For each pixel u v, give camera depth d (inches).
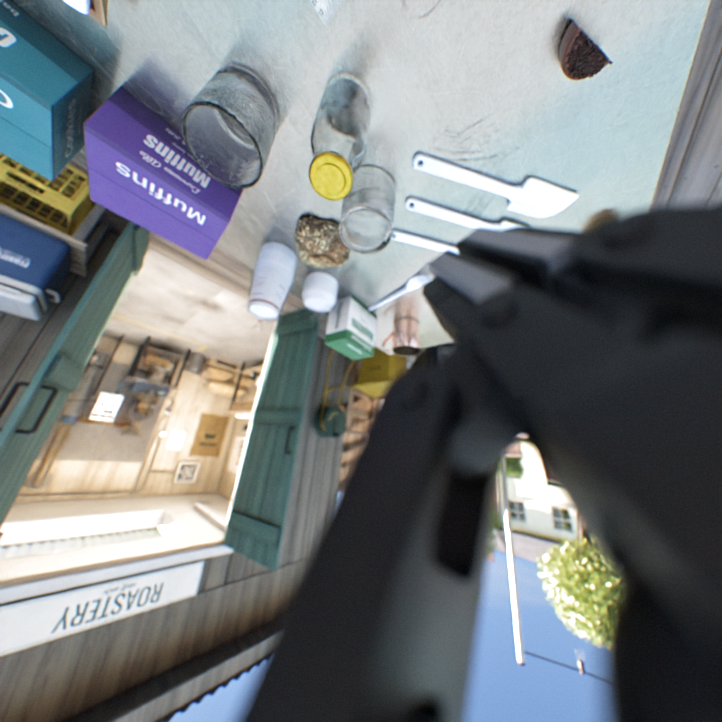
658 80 9.16
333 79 10.17
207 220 13.85
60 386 43.74
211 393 181.61
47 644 43.75
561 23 8.19
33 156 11.01
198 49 9.60
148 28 9.13
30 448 41.88
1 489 36.77
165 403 158.49
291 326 89.95
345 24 8.72
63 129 10.68
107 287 47.94
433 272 2.88
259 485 70.87
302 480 94.63
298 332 87.78
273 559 59.73
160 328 122.41
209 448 173.95
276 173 14.17
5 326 46.56
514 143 11.68
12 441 34.39
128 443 140.98
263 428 78.81
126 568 53.88
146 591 55.38
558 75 9.38
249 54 9.64
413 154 12.61
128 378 124.43
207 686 53.37
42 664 42.92
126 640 51.57
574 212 14.58
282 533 61.58
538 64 9.17
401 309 26.79
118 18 8.93
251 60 9.80
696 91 30.03
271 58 9.71
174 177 11.91
